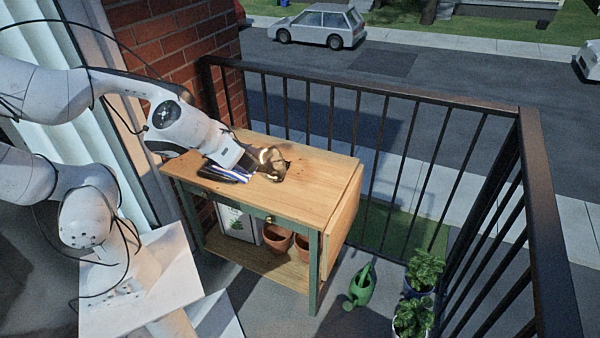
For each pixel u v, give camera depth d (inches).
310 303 58.33
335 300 63.83
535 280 21.41
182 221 67.57
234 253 64.15
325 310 62.29
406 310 52.24
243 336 58.47
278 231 65.29
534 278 21.63
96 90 25.37
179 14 51.80
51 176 26.81
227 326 59.99
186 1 52.38
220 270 70.07
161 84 28.59
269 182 48.47
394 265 69.67
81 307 35.83
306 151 54.46
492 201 42.70
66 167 28.35
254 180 48.95
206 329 59.67
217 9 59.45
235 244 65.90
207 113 64.92
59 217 27.50
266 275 60.01
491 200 42.68
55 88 22.87
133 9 44.39
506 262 30.84
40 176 26.04
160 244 42.41
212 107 63.18
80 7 39.87
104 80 25.71
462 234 53.39
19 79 21.59
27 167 25.53
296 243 58.69
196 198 69.22
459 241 54.59
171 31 51.31
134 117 50.36
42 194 26.63
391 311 61.72
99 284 34.53
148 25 47.19
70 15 39.09
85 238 26.65
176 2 50.63
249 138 58.20
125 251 33.23
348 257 71.65
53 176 27.02
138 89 27.65
